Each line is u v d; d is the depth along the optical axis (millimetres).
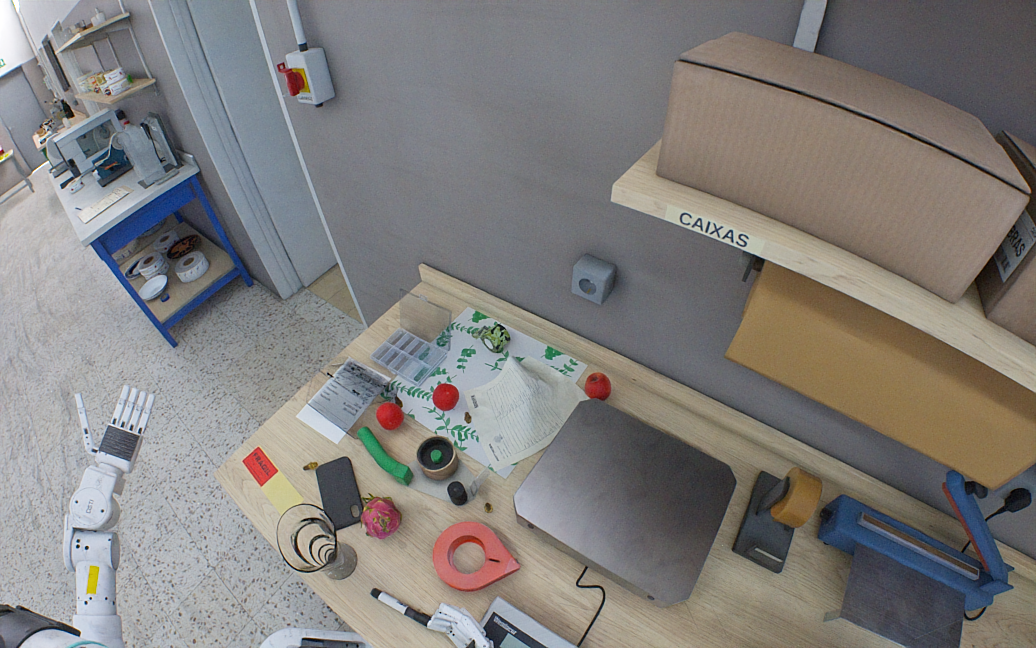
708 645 628
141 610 1284
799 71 293
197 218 2688
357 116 969
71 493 1597
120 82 1462
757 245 330
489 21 620
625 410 963
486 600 706
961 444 374
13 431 1817
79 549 519
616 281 858
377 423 957
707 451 884
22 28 4081
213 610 1331
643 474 776
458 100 773
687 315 805
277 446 916
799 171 300
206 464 1762
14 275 3047
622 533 705
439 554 734
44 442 1785
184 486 1681
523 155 780
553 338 1080
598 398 945
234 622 1310
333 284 2570
